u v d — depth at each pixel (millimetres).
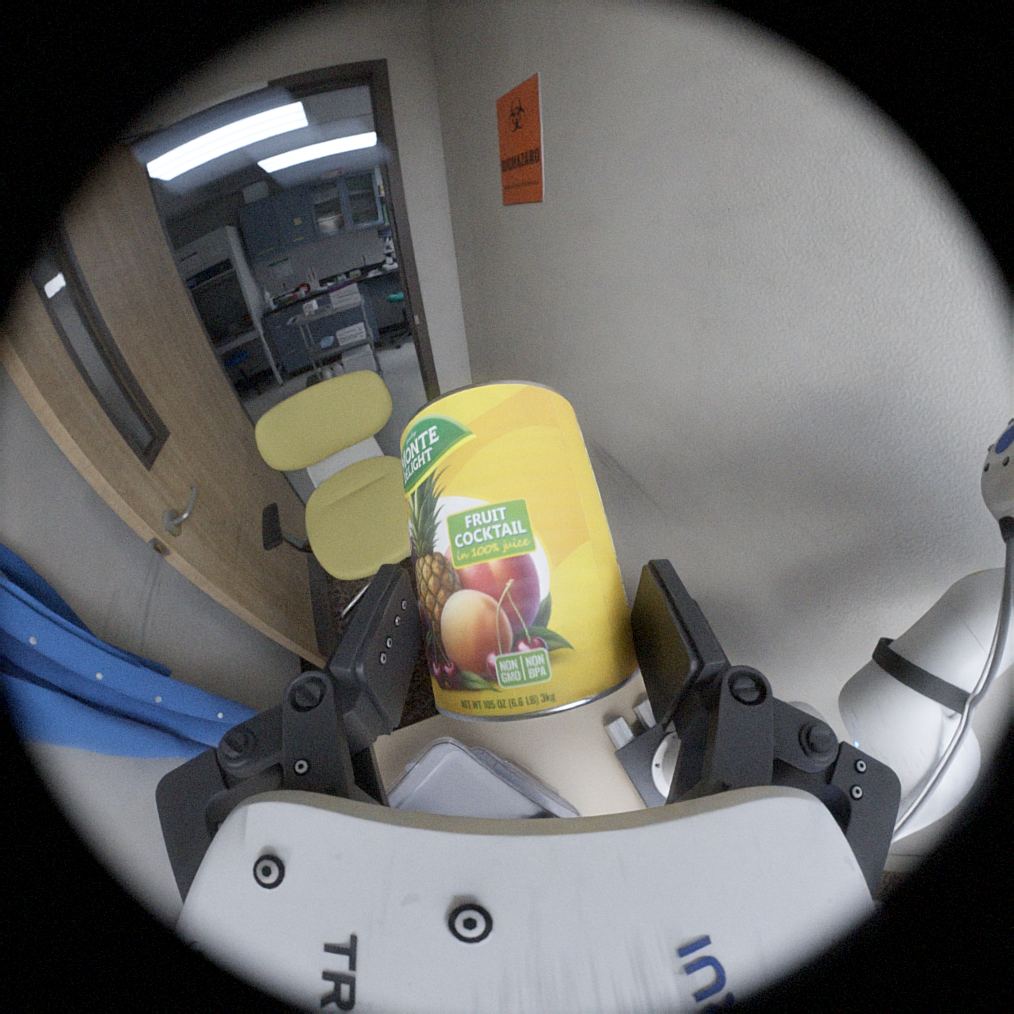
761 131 151
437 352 1414
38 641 158
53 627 190
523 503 93
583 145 360
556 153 419
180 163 809
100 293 308
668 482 572
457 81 494
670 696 67
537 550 89
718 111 169
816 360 248
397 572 91
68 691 185
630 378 563
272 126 984
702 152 223
